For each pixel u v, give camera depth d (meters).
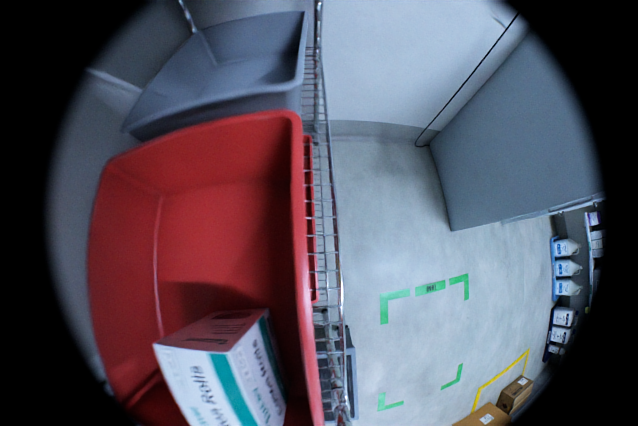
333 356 0.313
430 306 0.680
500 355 0.582
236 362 0.087
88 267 0.080
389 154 0.857
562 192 0.205
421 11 0.221
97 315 0.074
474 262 0.739
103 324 0.078
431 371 0.587
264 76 0.296
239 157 0.175
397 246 0.744
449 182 0.766
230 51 0.285
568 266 0.574
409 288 0.699
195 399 0.067
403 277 0.711
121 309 0.112
